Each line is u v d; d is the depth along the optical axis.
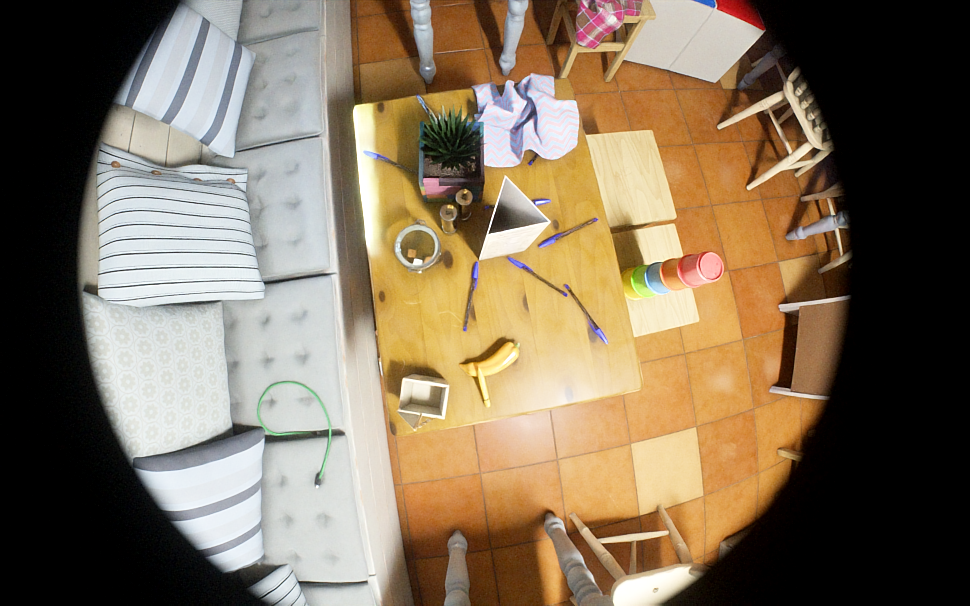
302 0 1.130
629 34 1.374
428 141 0.628
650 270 0.891
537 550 1.299
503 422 1.390
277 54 1.086
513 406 0.681
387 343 0.698
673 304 1.033
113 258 0.619
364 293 1.360
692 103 1.669
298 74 1.074
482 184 0.656
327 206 1.058
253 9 1.120
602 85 1.672
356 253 1.324
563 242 0.741
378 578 0.927
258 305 0.943
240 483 0.756
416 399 0.673
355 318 1.192
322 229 0.994
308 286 0.958
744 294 1.498
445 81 1.657
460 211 0.677
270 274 0.977
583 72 1.683
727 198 1.580
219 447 0.753
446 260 0.730
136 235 0.659
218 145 0.967
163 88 0.765
